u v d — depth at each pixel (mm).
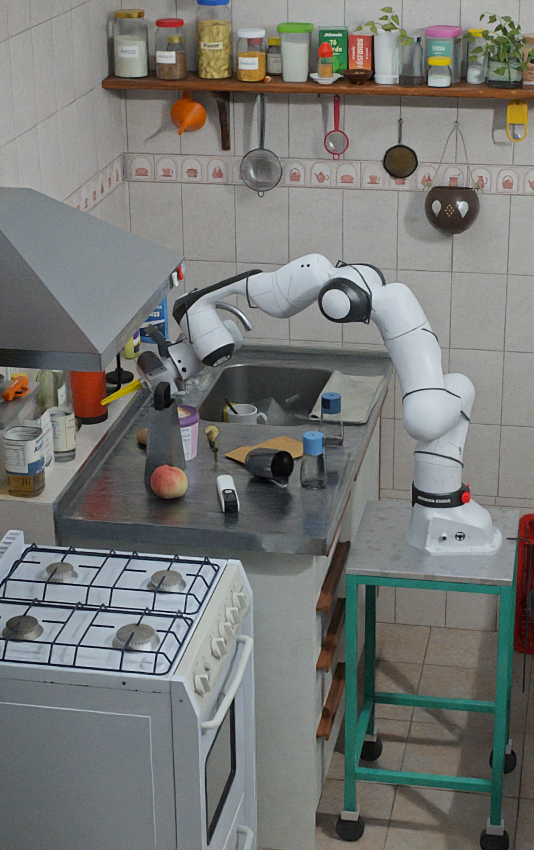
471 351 4645
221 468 3972
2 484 3797
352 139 4487
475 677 4714
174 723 3131
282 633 3756
